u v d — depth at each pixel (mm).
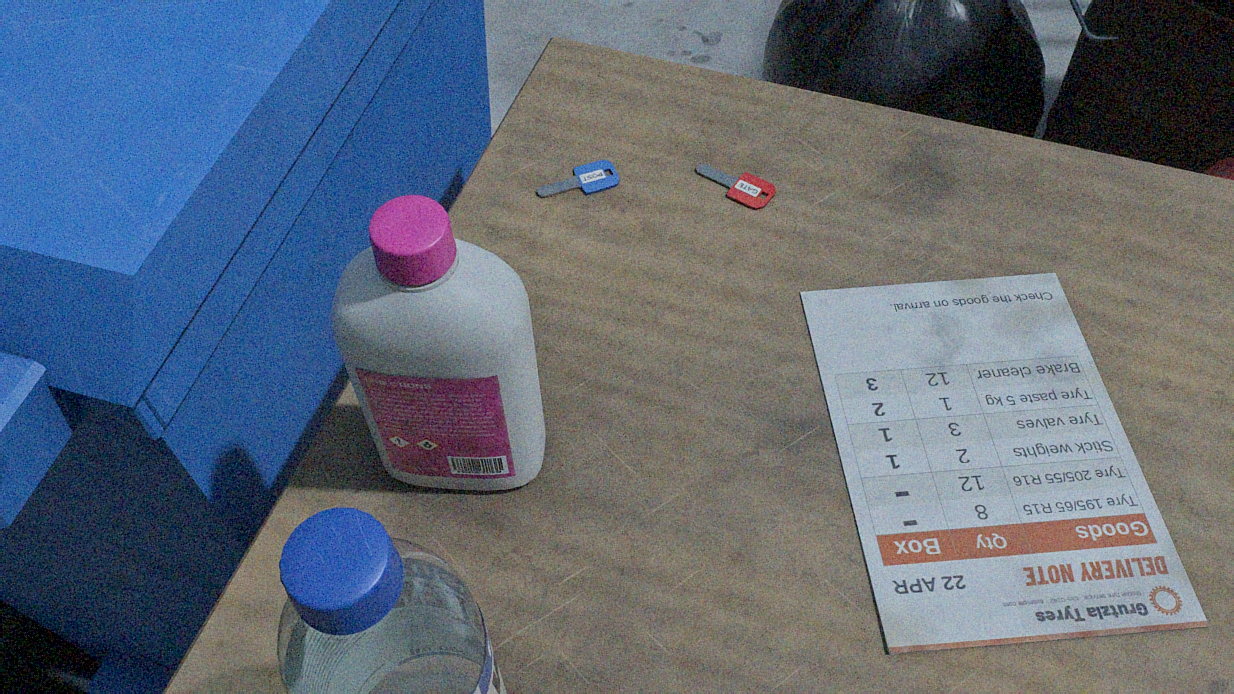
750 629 477
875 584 487
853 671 465
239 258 516
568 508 515
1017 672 463
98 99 489
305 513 516
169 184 456
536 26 1973
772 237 617
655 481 523
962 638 471
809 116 678
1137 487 515
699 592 488
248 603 489
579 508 515
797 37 1527
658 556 499
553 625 480
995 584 487
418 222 395
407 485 524
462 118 815
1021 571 490
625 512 513
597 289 596
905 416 541
